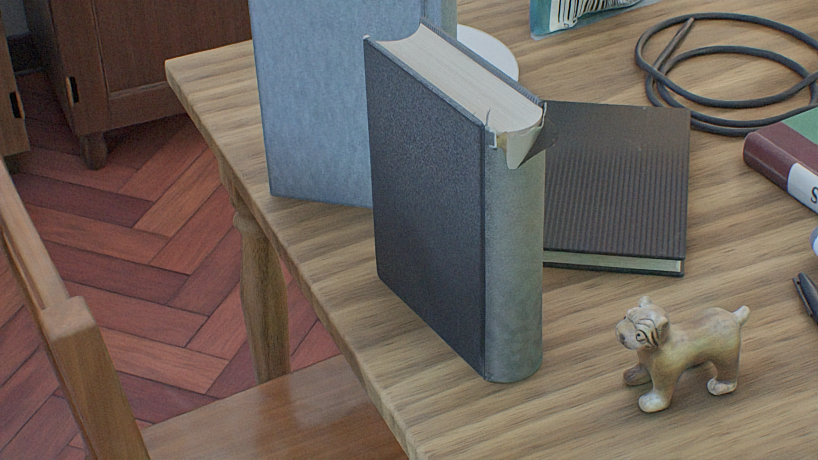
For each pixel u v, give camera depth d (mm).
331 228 1133
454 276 973
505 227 911
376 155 1012
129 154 2599
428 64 941
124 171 2556
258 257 1432
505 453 932
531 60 1330
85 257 2359
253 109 1278
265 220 1151
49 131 2670
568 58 1331
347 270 1090
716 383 965
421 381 989
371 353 1014
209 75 1328
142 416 2055
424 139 942
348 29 1063
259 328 1478
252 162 1211
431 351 1013
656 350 935
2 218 936
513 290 941
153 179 2532
